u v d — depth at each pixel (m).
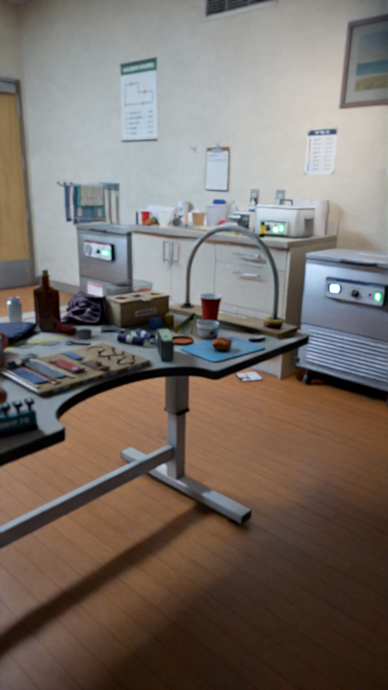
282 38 3.536
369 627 1.544
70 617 1.552
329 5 3.285
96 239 4.469
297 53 3.486
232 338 1.684
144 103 4.496
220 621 1.549
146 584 1.681
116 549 1.834
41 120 5.538
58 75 5.192
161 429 2.713
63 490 2.170
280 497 2.154
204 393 3.183
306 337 1.738
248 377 3.427
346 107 3.317
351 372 3.098
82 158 5.218
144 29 4.327
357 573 1.751
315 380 3.434
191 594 1.645
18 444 1.000
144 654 1.439
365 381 3.054
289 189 3.733
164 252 3.848
